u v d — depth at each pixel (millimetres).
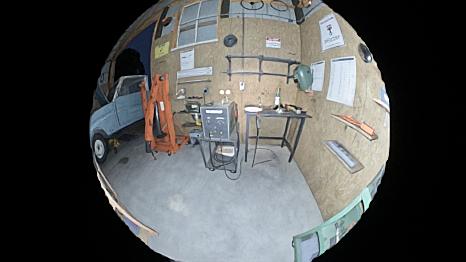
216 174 1253
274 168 1362
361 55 205
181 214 684
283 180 1149
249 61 1341
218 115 870
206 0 819
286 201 869
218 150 1487
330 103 770
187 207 775
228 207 838
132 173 944
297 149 1450
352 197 325
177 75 1443
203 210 778
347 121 436
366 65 208
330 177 682
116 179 652
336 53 521
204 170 1304
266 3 878
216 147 1597
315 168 953
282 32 1071
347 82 500
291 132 1710
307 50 1003
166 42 1169
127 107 1495
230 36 1164
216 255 355
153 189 855
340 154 487
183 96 1577
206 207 814
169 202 771
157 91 1286
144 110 1319
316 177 900
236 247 454
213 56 1330
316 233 363
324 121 875
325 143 657
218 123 904
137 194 682
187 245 388
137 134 2147
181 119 1853
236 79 1477
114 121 1111
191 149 1753
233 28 1108
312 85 1052
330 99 761
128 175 872
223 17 1031
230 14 970
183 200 841
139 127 2629
